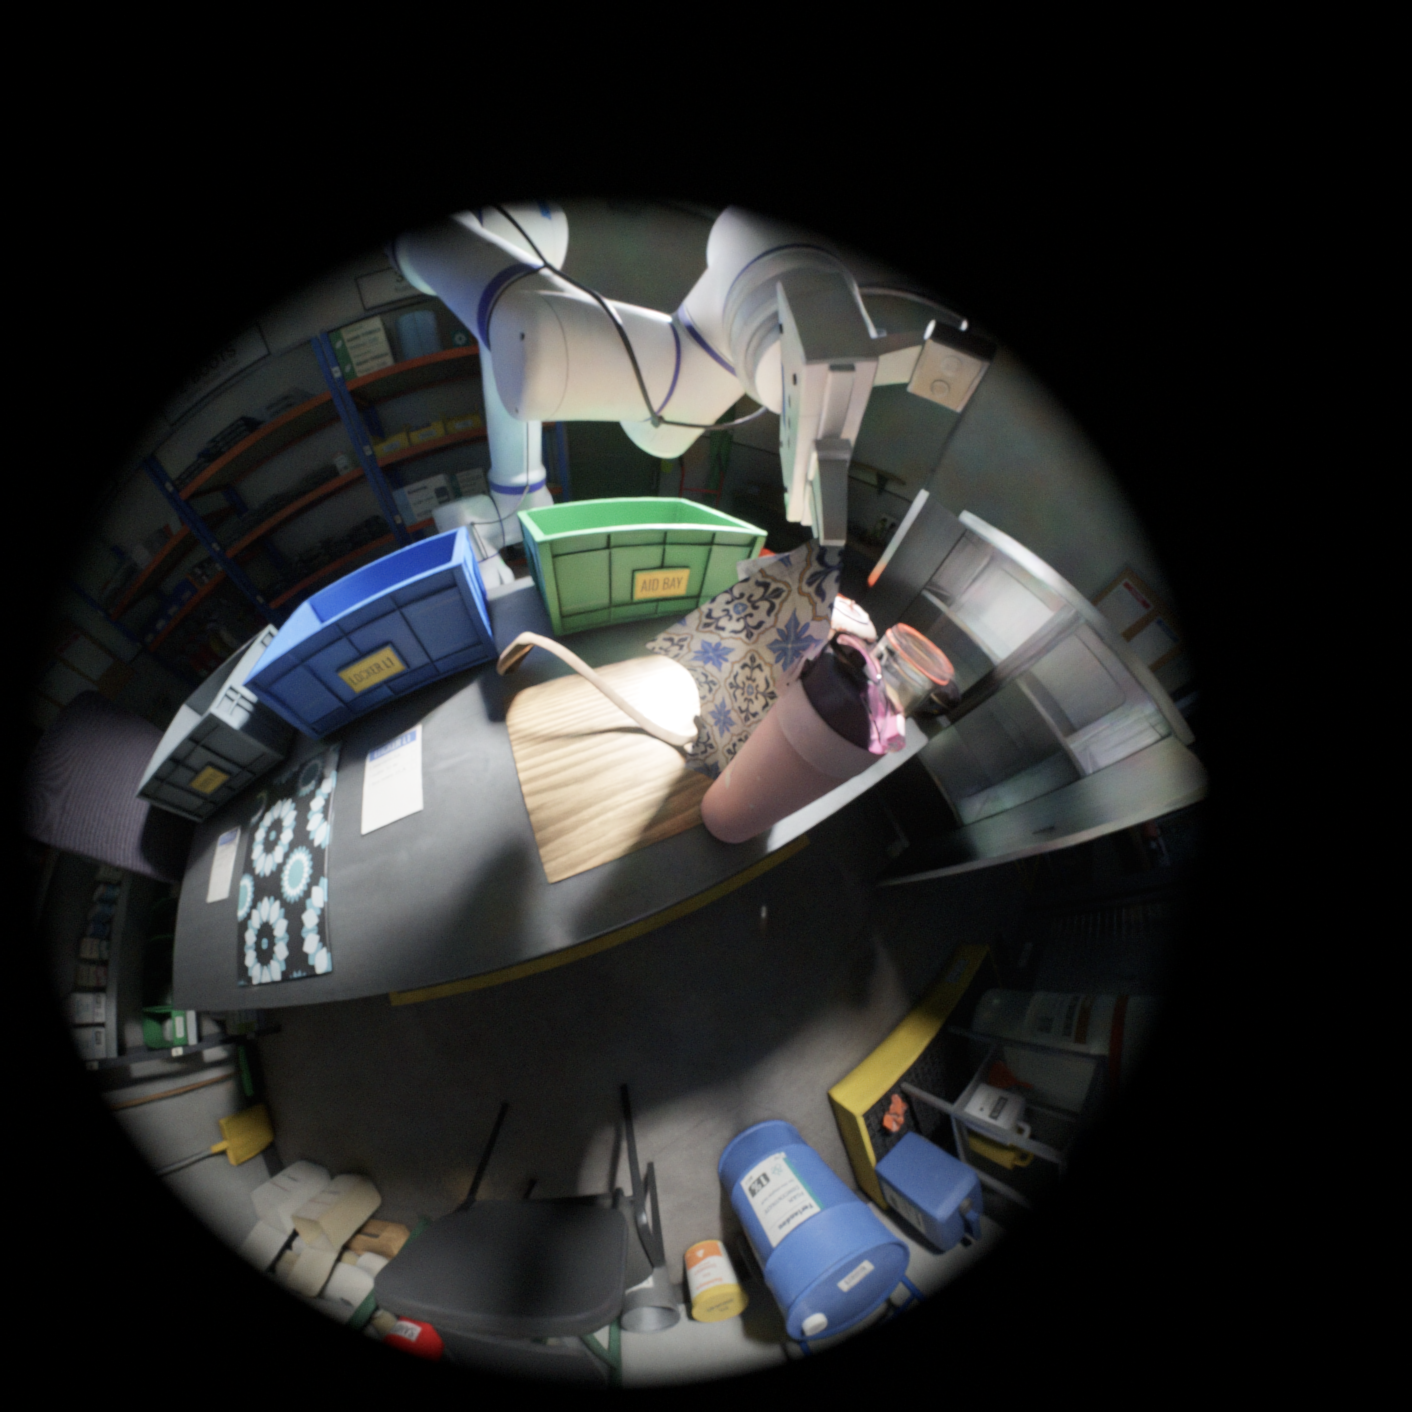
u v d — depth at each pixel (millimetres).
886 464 721
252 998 154
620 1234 160
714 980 871
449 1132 557
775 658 169
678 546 315
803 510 116
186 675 603
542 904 239
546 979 887
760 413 108
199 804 241
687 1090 678
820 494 76
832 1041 698
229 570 470
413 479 887
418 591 252
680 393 103
